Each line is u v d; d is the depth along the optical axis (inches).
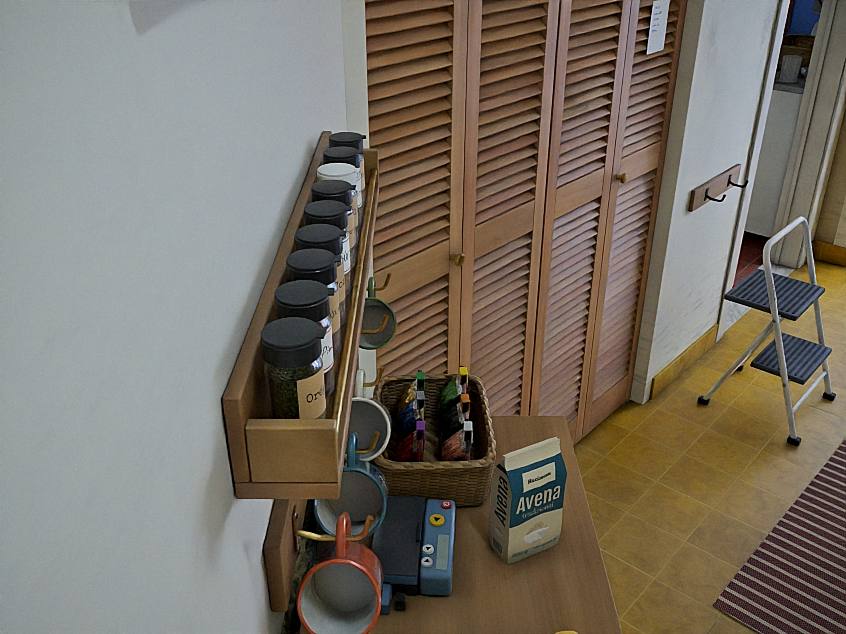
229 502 23.31
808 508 104.33
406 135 68.25
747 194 129.26
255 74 26.99
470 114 73.78
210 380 21.22
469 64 71.44
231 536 23.55
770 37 117.11
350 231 35.27
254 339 24.94
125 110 15.12
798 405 116.92
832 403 125.23
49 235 12.02
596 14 84.65
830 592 92.16
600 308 107.54
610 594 47.76
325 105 46.74
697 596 92.01
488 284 85.13
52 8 12.12
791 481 109.27
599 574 49.12
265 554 28.22
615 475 110.51
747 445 116.16
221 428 22.38
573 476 57.09
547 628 45.63
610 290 108.21
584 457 113.93
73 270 12.85
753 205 171.80
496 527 49.97
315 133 42.32
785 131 162.12
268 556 28.25
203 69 20.54
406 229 72.27
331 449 22.97
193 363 19.63
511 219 84.48
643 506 105.10
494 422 62.71
